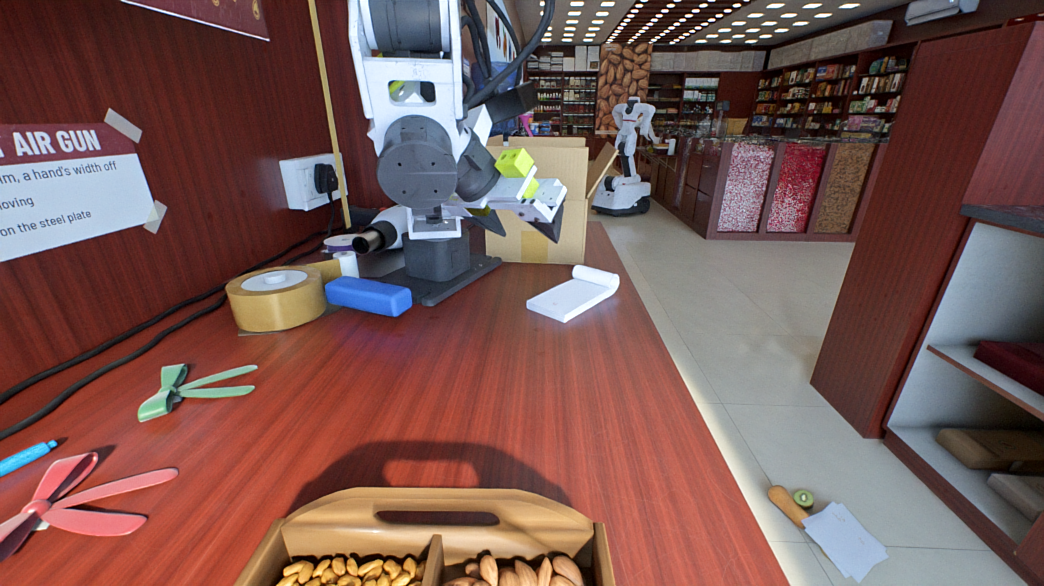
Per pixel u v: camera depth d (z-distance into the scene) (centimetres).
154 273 54.5
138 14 51.6
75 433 34.7
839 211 396.3
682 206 479.9
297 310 51.5
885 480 138.5
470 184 42.2
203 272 62.4
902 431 146.4
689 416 37.1
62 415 36.8
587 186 76.7
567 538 23.3
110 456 32.4
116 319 49.7
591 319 54.8
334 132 74.4
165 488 29.7
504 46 511.4
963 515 124.3
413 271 65.2
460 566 24.2
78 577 24.0
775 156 375.9
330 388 40.6
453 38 29.8
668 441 34.3
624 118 481.7
